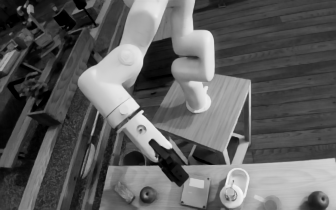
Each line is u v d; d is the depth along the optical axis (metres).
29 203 0.980
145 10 0.478
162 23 2.112
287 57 1.971
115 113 0.405
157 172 0.923
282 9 2.363
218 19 2.694
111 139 2.238
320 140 1.452
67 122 2.679
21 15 2.869
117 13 3.940
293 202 0.662
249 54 2.174
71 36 1.478
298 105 1.671
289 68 1.896
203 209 0.767
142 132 0.405
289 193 0.683
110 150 2.159
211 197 0.781
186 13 0.681
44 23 3.094
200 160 1.543
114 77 0.414
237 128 1.775
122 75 0.419
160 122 1.055
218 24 2.637
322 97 1.620
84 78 0.406
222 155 0.892
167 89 2.337
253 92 1.908
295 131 1.569
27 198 1.004
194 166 0.875
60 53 1.460
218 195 0.775
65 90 1.279
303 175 0.695
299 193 0.669
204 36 0.690
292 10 2.293
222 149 0.858
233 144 1.464
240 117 1.820
